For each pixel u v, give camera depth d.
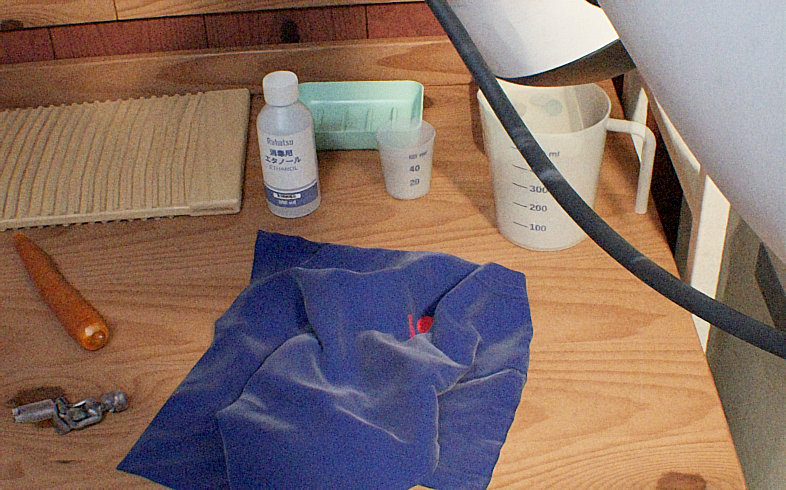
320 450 0.730
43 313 0.868
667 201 1.226
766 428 0.891
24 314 0.868
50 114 1.081
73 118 1.074
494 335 0.823
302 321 0.842
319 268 0.891
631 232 0.918
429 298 0.854
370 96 1.084
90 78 1.094
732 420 0.992
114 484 0.729
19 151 1.027
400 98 1.083
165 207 0.951
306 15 1.078
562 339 0.823
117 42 1.088
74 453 0.752
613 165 0.995
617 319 0.837
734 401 0.984
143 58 1.085
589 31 0.389
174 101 1.084
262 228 0.943
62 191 0.976
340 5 1.072
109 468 0.740
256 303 0.845
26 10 1.051
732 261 0.974
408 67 1.099
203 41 1.091
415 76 1.106
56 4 1.048
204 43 1.093
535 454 0.737
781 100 0.177
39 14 1.054
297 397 0.749
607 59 0.399
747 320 0.259
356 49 1.085
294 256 0.905
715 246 0.842
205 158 1.001
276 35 1.090
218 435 0.738
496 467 0.730
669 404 0.766
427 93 1.104
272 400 0.760
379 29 1.090
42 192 0.972
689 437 0.742
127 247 0.930
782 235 0.195
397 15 1.081
